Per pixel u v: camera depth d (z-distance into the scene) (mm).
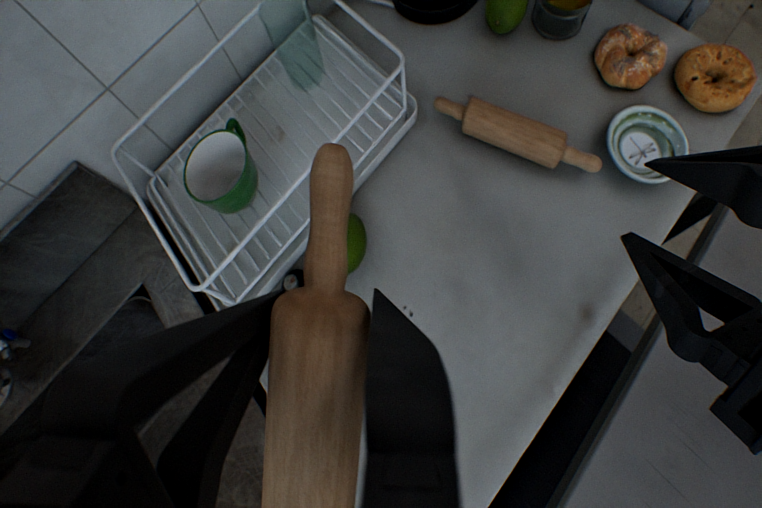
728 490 370
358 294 431
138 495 77
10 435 452
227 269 462
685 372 408
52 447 70
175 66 455
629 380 422
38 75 359
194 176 415
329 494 123
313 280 122
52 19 344
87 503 65
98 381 74
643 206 415
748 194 150
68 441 71
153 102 459
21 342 444
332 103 520
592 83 474
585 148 448
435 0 520
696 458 382
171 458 101
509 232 428
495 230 431
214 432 104
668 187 418
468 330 400
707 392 399
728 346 180
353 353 120
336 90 526
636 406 404
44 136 391
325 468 120
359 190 474
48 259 460
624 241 236
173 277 474
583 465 400
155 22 411
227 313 114
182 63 460
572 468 421
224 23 472
